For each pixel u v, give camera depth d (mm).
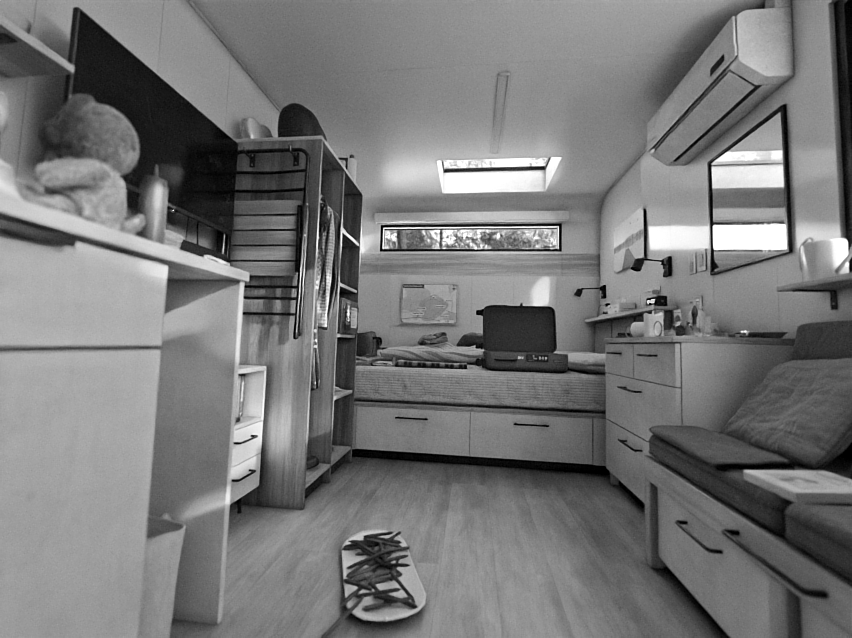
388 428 2370
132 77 1192
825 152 1318
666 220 2399
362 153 2896
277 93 2216
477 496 1882
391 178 3325
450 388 2361
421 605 1050
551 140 2633
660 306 2247
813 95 1370
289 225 1730
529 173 3527
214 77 1788
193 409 1045
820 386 1038
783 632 753
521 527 1575
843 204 1265
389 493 1886
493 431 2291
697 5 1569
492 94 2167
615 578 1246
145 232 840
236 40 1829
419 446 2338
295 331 1653
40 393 572
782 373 1186
